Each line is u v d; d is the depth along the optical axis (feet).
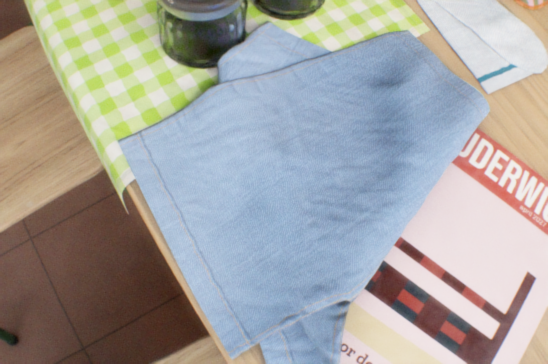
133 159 1.418
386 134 1.478
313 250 1.301
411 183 1.381
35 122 2.499
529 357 1.328
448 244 1.426
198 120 1.468
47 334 3.442
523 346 1.324
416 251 1.407
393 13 1.772
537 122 1.660
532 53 1.776
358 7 1.764
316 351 1.248
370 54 1.657
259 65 1.574
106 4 1.656
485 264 1.413
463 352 1.303
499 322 1.346
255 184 1.384
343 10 1.750
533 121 1.659
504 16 1.830
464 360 1.294
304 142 1.464
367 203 1.357
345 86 1.599
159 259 3.779
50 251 3.695
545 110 1.687
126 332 3.531
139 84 1.541
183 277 1.325
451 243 1.428
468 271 1.399
